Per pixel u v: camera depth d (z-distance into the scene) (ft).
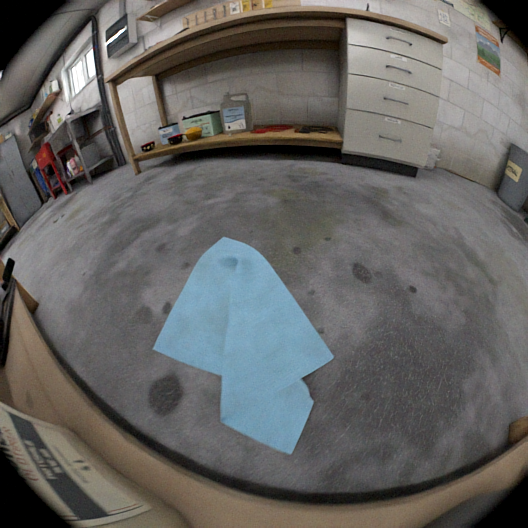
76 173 4.833
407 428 0.682
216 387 0.975
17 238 3.761
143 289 1.507
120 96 3.897
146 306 1.382
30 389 0.297
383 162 3.092
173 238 1.988
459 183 3.172
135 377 0.973
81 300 1.415
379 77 1.883
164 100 4.154
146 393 0.907
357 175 2.958
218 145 3.568
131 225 2.311
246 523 0.194
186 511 0.200
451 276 1.386
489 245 1.642
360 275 1.494
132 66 2.079
